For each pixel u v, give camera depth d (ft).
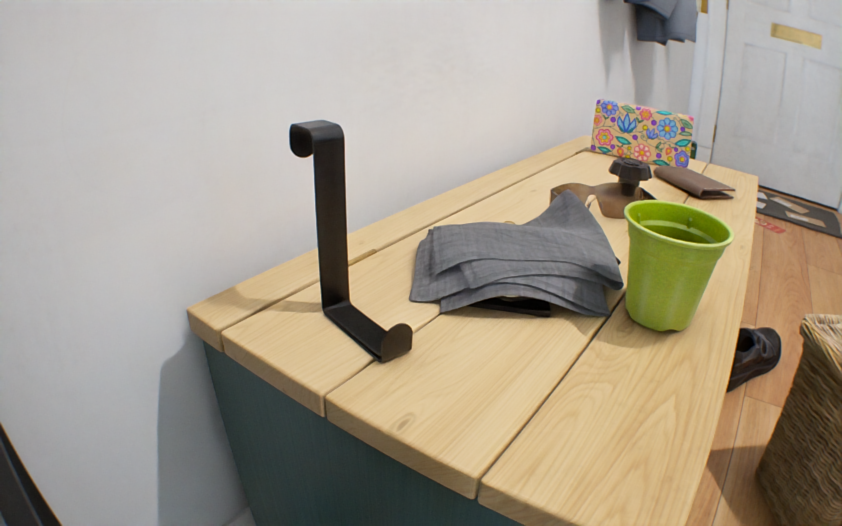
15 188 0.939
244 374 1.306
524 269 1.388
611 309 1.413
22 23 0.824
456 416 1.015
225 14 1.293
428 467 0.933
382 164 2.068
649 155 2.930
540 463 0.895
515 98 2.846
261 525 1.737
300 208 1.771
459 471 0.887
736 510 2.297
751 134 8.145
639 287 1.288
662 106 6.480
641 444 0.927
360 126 1.901
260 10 1.384
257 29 1.401
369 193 2.053
